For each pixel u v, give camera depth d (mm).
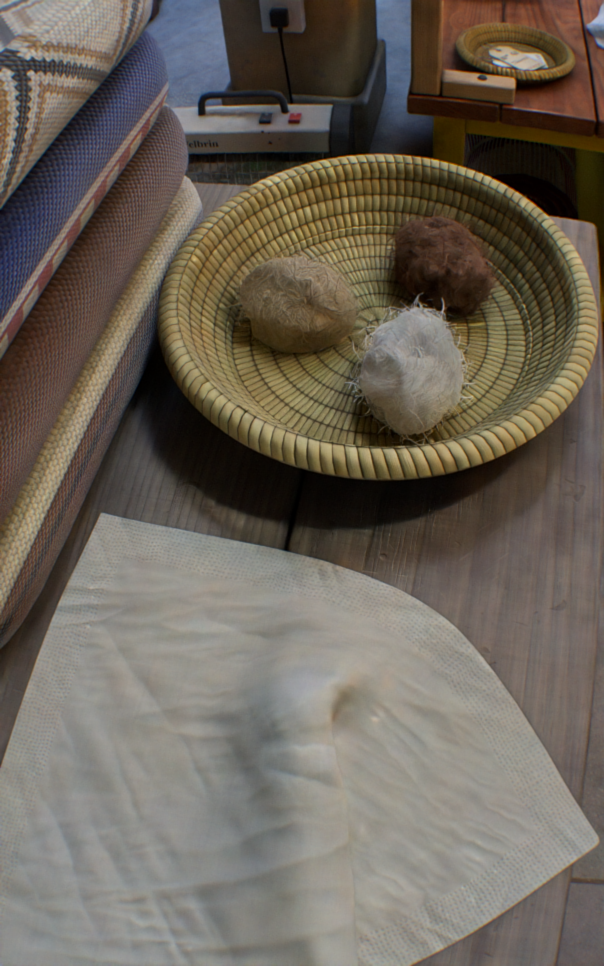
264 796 352
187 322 485
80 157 391
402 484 464
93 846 360
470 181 533
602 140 1058
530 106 1011
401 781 371
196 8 2343
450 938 325
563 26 1153
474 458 413
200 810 368
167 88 469
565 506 448
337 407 487
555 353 466
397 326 465
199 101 1352
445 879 342
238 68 1655
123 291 483
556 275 492
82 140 393
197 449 487
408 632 413
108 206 444
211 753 383
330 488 466
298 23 1499
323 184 554
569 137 1070
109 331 467
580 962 880
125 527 460
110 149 411
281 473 473
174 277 495
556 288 491
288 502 464
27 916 340
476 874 342
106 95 411
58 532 425
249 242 544
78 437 438
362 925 333
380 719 389
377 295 535
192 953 327
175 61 2134
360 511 456
